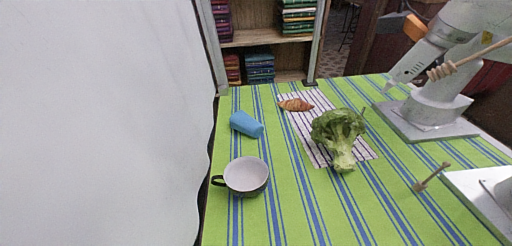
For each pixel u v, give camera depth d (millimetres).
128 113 229
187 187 392
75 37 171
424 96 531
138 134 238
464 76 452
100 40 204
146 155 243
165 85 316
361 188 439
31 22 129
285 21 1070
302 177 470
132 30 246
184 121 379
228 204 427
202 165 469
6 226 108
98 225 170
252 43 1125
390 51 1330
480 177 424
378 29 401
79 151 157
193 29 585
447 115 517
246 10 1262
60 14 160
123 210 201
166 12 370
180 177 363
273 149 546
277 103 693
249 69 1272
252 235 376
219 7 995
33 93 128
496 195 383
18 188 117
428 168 470
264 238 370
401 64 398
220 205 426
